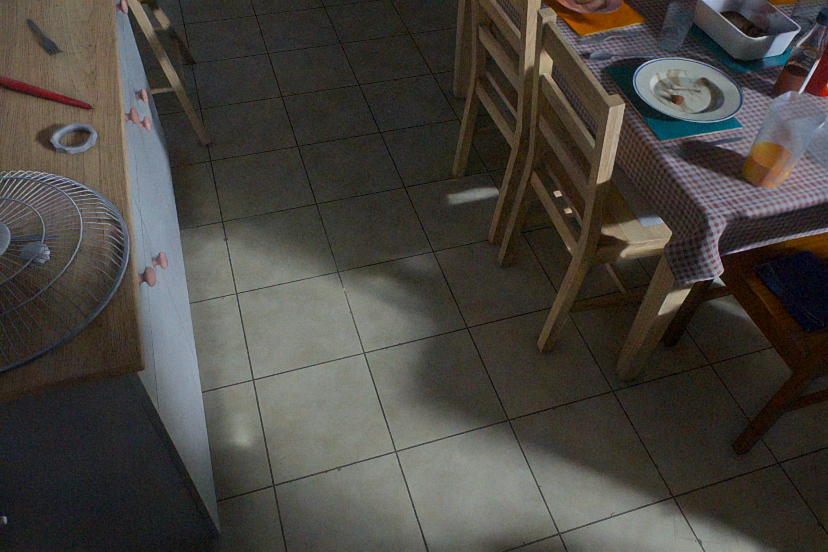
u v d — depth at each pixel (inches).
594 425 75.56
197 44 120.53
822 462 73.78
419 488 70.17
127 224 46.67
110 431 45.11
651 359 81.47
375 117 109.21
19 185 48.68
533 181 77.84
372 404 76.17
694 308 77.02
